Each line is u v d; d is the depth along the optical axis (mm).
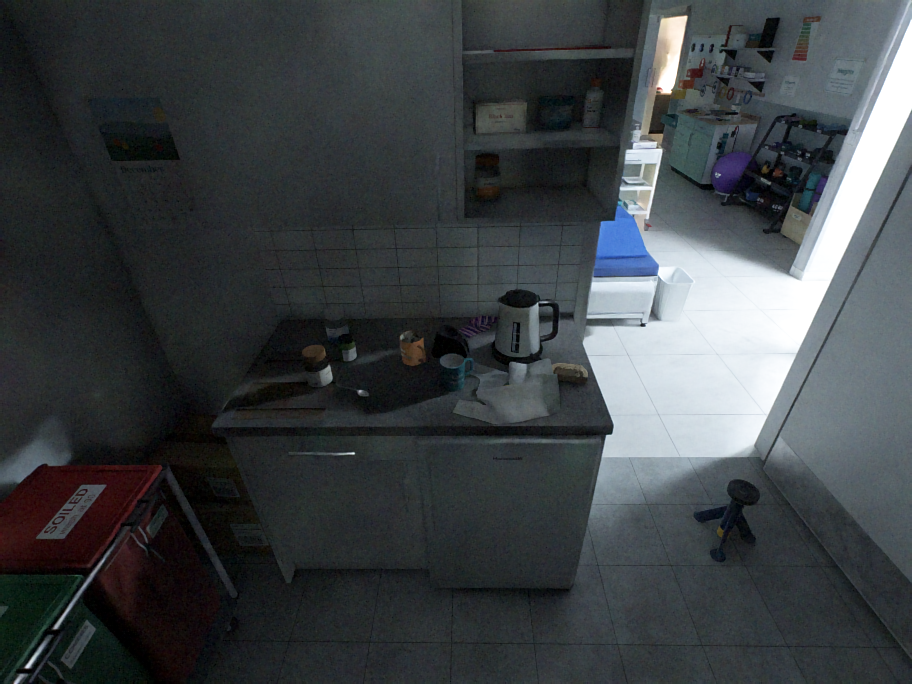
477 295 1788
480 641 1677
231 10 1033
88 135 1501
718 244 4727
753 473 2278
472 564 1704
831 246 3825
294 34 1055
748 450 2403
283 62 1086
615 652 1635
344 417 1361
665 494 2188
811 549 1938
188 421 1942
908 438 1557
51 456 1442
